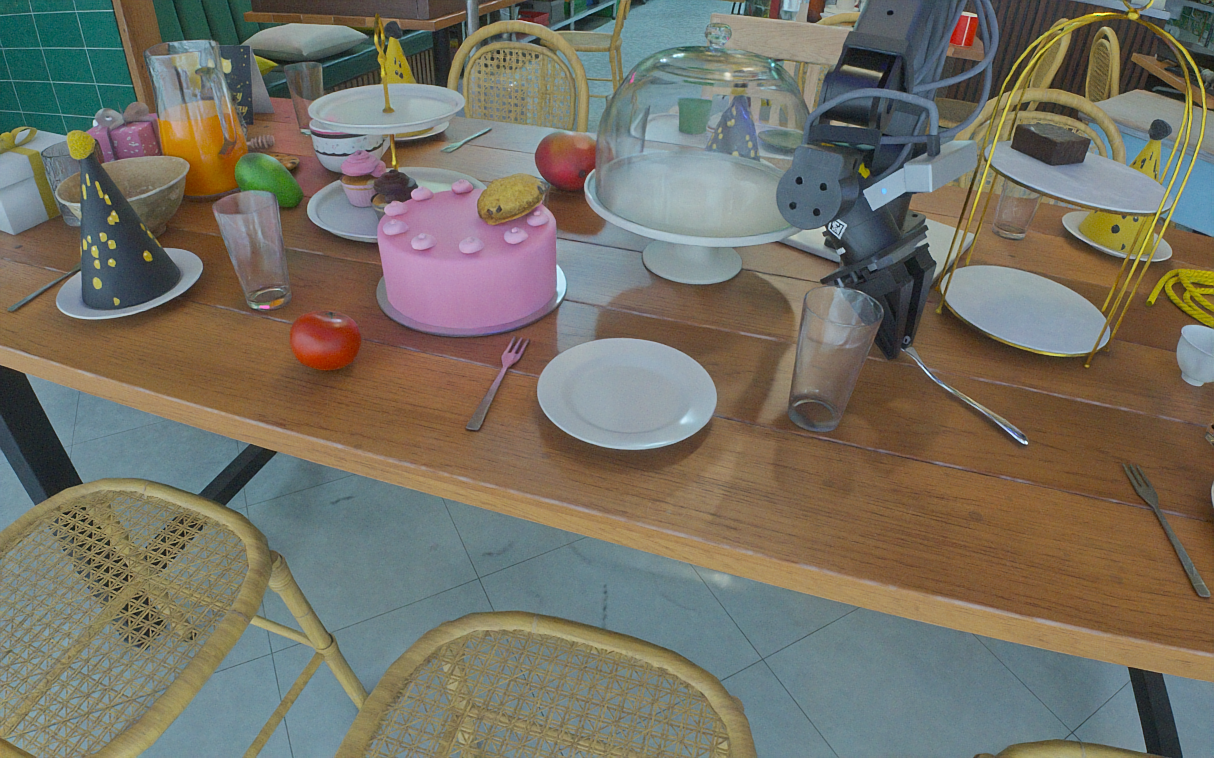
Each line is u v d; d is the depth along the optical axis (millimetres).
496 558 1418
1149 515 550
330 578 1359
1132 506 562
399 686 724
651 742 1123
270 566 845
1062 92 1323
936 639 1293
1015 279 844
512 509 566
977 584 492
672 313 783
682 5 7631
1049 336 738
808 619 1326
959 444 618
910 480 579
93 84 1790
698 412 617
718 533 526
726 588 1379
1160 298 870
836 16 1993
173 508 923
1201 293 886
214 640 746
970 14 2322
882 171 872
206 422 631
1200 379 691
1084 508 556
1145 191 664
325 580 1355
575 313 776
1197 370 685
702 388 645
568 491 555
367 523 1479
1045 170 691
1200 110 1842
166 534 871
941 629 1311
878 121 633
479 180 1090
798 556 510
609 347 695
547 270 761
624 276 850
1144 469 597
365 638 1256
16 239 891
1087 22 608
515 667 750
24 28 1749
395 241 719
